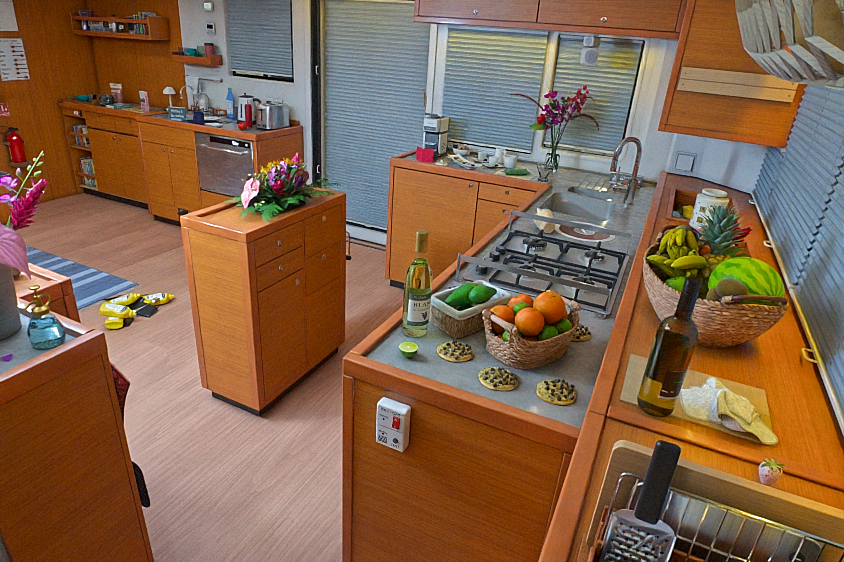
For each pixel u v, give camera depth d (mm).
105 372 1372
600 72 3347
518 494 1261
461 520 1375
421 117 4076
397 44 3955
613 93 3358
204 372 2528
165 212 4671
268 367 2439
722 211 1428
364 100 4237
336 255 2746
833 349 1252
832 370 1218
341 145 4478
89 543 1446
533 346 1332
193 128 4177
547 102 3518
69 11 4886
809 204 1747
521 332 1358
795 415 1128
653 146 3309
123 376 1412
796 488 933
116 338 3034
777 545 596
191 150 4272
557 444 1158
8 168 4744
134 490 1552
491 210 3321
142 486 1583
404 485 1421
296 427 2464
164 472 2163
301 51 4176
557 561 767
